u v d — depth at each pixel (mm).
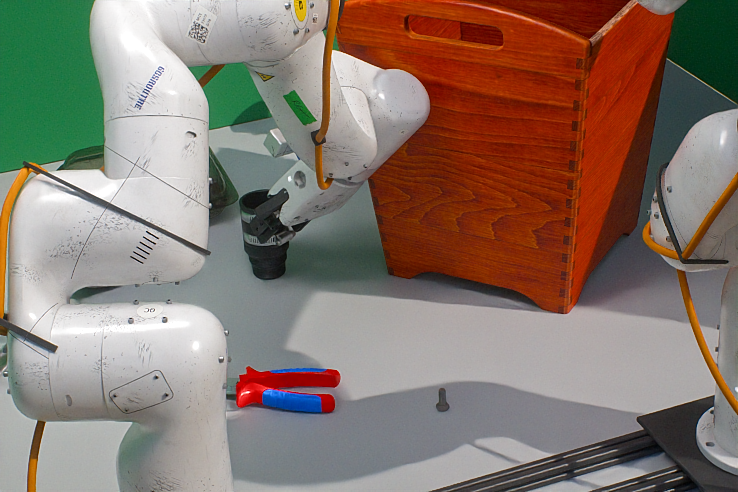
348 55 1610
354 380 1685
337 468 1548
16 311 1172
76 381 1165
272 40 1230
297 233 1992
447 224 1789
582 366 1683
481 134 1690
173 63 1204
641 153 1871
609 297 1807
